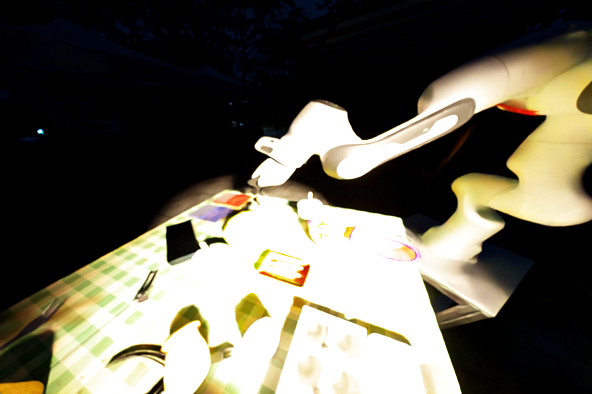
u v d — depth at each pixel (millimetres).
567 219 333
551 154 319
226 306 315
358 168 291
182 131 4269
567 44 206
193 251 418
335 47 2241
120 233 1419
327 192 2101
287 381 207
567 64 220
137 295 323
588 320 767
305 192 2110
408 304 312
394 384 219
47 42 1686
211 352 254
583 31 201
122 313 307
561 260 1000
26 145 1864
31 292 944
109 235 1397
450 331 738
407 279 359
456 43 2579
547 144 318
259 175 429
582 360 645
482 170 2779
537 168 341
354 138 310
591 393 570
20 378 232
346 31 1822
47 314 304
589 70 221
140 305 320
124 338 272
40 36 1646
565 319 772
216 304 319
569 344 690
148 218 1626
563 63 217
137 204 1898
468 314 467
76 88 3642
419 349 252
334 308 308
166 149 5173
